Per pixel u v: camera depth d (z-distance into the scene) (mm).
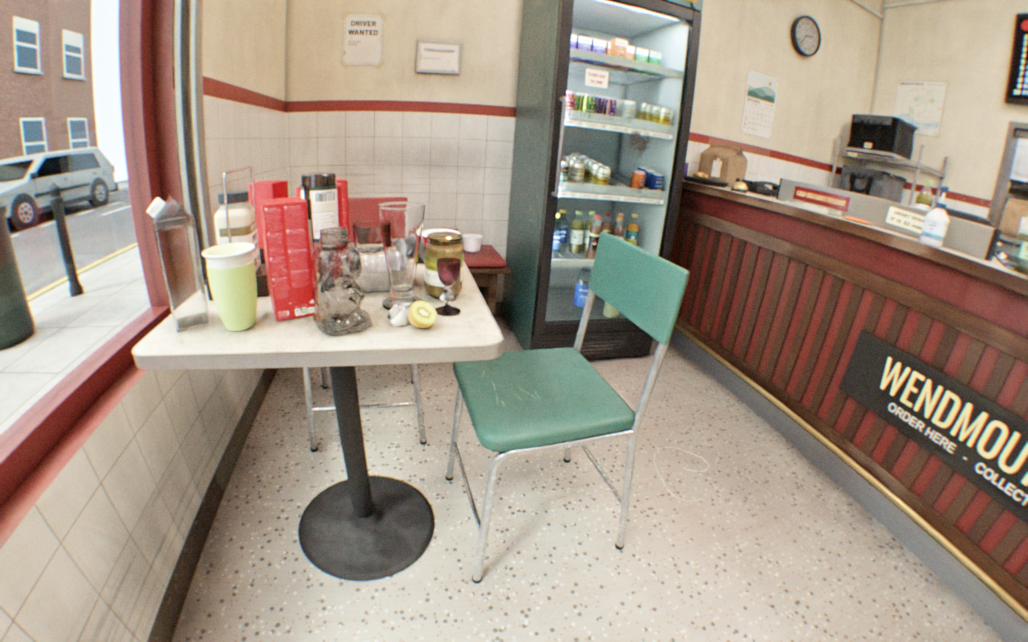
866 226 1144
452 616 896
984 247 876
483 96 2135
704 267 2097
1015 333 717
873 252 1169
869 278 1181
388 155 2151
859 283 1222
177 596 772
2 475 410
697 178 2079
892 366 1091
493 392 996
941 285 936
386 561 1010
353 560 997
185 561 848
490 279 2155
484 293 2286
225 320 608
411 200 2275
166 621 699
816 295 1414
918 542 960
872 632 763
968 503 803
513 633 863
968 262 817
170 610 727
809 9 2258
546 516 1224
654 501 1287
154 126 877
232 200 709
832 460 1351
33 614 363
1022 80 1476
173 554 801
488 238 2459
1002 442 725
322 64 1885
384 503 1192
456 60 2017
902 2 2156
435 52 1978
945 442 893
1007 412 721
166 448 858
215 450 1137
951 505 853
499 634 859
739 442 1578
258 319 675
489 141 2240
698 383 2021
